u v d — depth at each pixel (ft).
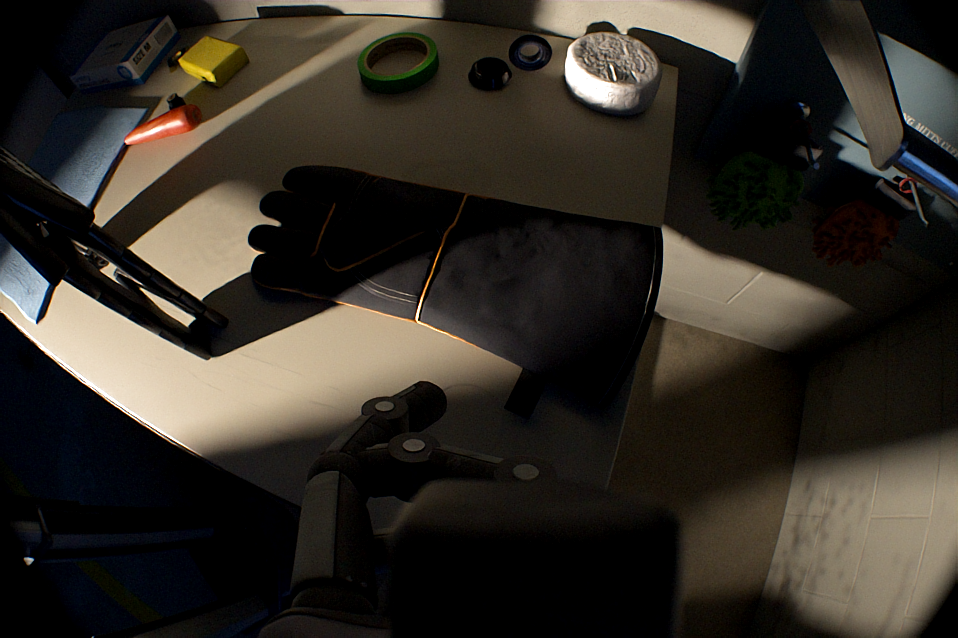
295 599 0.263
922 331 2.379
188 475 3.882
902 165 0.645
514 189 1.519
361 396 1.311
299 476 1.236
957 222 1.595
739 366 4.148
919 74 1.077
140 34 1.763
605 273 1.313
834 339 3.524
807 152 1.484
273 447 1.263
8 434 3.918
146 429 4.027
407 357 1.346
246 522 3.282
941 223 1.681
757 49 1.430
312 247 1.394
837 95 1.427
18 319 1.429
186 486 3.843
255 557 3.184
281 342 1.367
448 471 0.420
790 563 3.187
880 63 0.641
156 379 1.332
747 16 1.356
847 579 2.332
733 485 3.786
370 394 1.313
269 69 1.793
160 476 3.865
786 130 1.664
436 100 1.663
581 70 1.508
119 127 1.754
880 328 2.957
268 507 3.379
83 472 3.827
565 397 1.300
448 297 1.314
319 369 1.338
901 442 2.334
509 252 1.351
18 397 4.110
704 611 3.401
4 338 4.419
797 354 4.084
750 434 3.931
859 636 1.873
